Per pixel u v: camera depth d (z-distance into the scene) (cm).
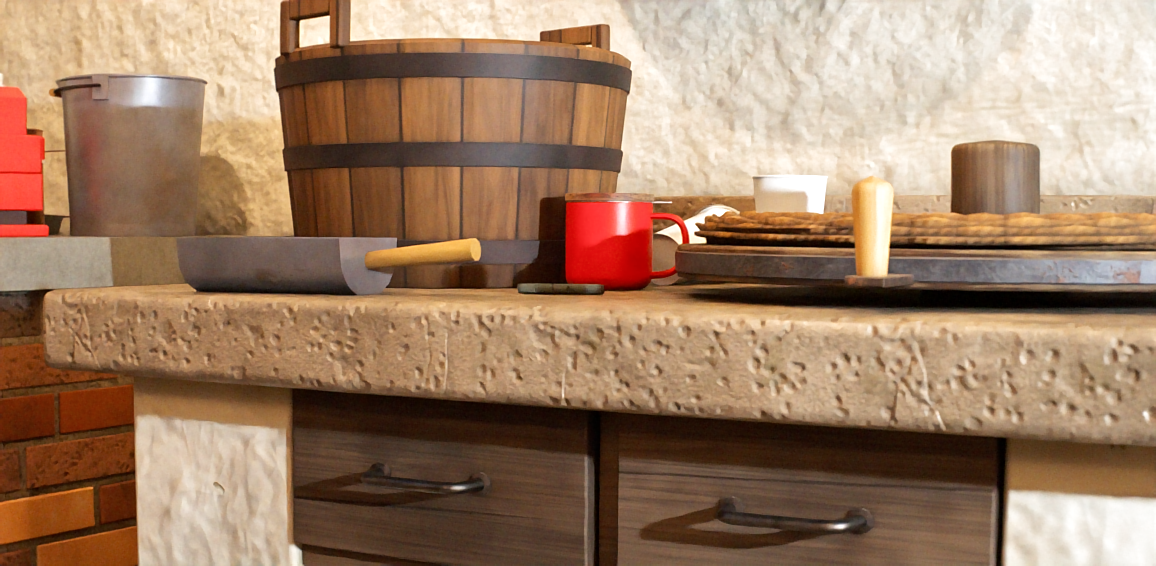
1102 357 102.4
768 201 183.0
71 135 229.0
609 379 121.6
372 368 133.2
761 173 206.2
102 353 149.9
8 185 219.2
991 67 189.9
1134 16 180.5
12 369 199.3
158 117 227.5
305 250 142.9
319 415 147.3
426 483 136.3
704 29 209.6
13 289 196.5
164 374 146.2
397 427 142.7
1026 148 141.3
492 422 137.4
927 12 193.7
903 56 195.6
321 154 163.1
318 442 147.4
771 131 205.2
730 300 137.0
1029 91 187.6
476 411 138.2
